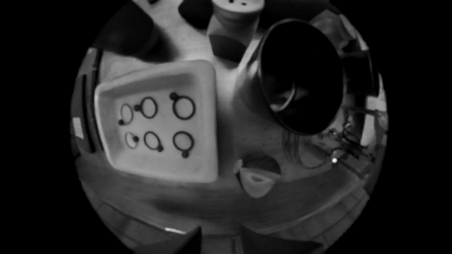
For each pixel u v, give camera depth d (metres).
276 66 0.139
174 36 0.123
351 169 0.099
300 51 0.091
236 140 0.172
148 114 0.149
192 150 0.169
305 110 0.111
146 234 0.111
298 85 0.136
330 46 0.055
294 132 0.070
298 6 0.066
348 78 0.115
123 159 0.142
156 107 0.144
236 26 0.063
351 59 0.093
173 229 0.103
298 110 0.123
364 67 0.068
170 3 0.099
